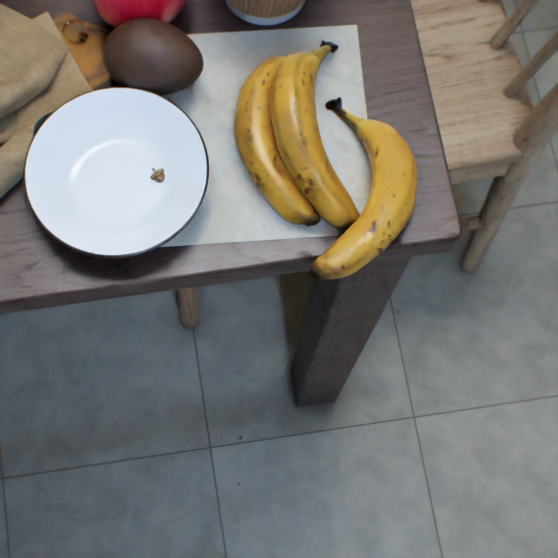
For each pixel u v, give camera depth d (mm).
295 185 769
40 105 802
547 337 1541
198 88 817
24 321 1541
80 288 772
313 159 746
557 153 1624
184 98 815
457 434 1500
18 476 1478
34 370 1521
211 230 784
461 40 1165
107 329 1539
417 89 820
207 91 817
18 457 1485
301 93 752
